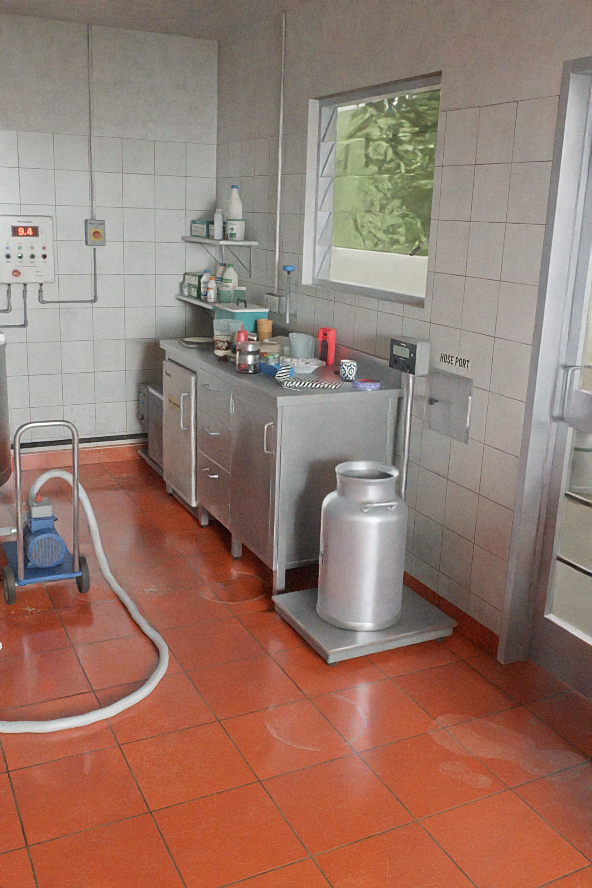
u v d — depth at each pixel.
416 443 3.523
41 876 2.055
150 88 4.935
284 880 2.075
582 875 2.124
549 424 2.917
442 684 2.986
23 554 3.342
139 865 2.104
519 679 3.036
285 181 4.396
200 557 3.999
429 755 2.586
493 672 3.078
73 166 4.856
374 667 3.082
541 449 2.933
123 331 5.242
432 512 3.462
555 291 2.776
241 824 2.262
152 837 2.201
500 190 2.917
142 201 5.086
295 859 2.145
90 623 3.324
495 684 2.998
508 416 2.987
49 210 4.860
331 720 2.748
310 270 4.331
